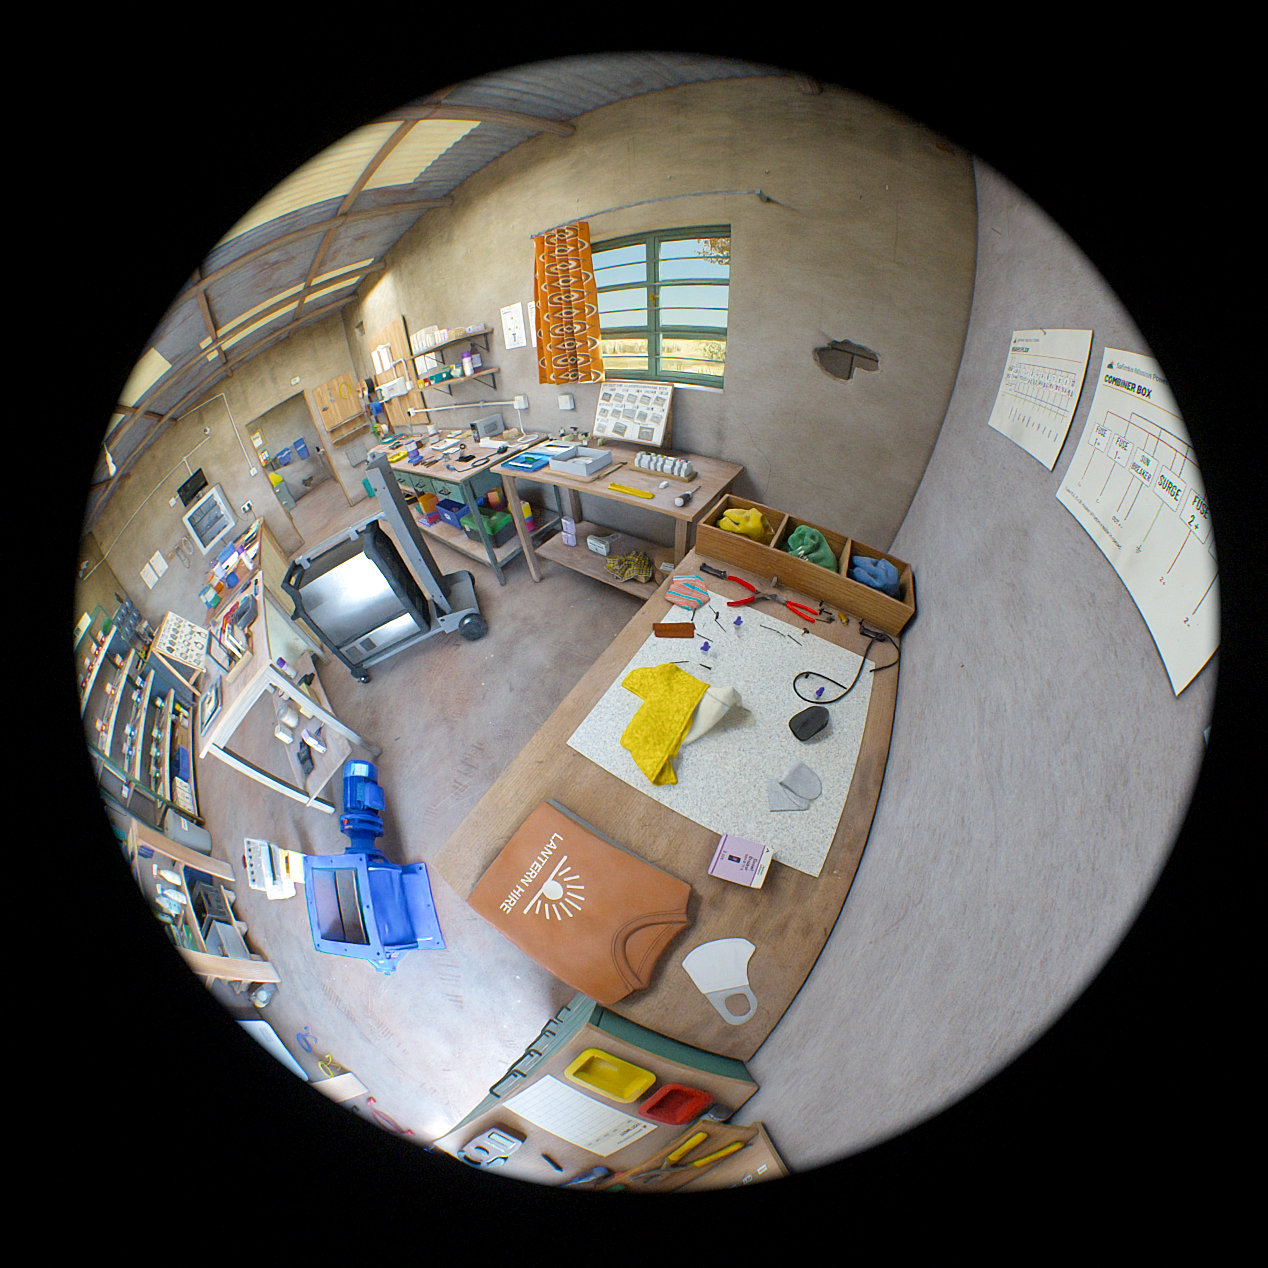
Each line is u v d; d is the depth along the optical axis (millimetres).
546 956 352
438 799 1232
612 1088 141
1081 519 163
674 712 684
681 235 808
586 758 644
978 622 433
